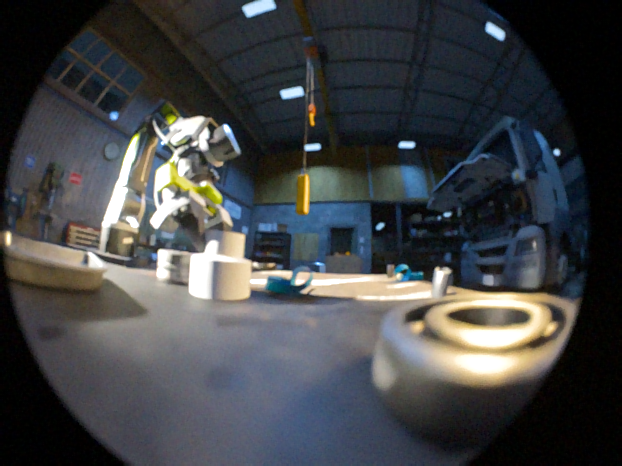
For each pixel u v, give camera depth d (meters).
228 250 0.200
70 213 1.084
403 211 6.012
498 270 1.703
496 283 1.564
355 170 5.821
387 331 0.053
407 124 4.376
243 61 3.409
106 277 0.129
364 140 6.661
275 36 2.624
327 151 6.276
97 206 1.588
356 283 0.362
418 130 5.404
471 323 0.056
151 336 0.063
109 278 0.130
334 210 5.769
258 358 0.071
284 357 0.075
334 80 4.163
